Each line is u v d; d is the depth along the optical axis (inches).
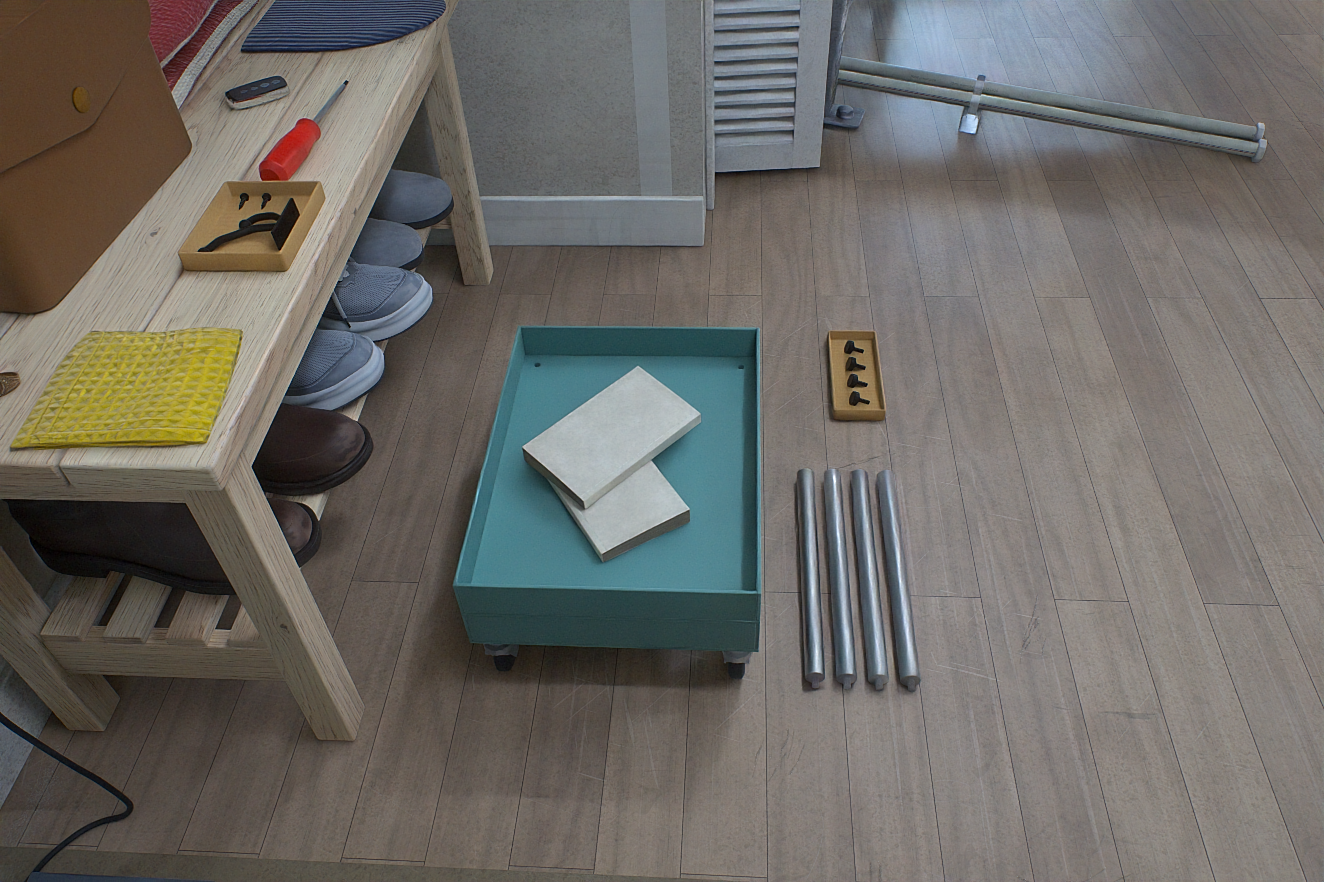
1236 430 53.71
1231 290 61.82
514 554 42.77
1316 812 39.43
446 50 54.82
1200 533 49.07
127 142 37.99
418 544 50.55
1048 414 55.09
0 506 42.04
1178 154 72.72
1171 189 69.67
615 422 45.66
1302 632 45.03
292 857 39.82
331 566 49.81
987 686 43.80
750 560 42.05
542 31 58.13
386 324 50.23
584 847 39.63
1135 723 42.33
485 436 55.66
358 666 45.77
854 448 53.91
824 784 41.03
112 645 39.68
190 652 39.67
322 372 46.39
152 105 39.29
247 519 33.29
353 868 39.29
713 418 47.96
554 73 59.86
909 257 65.47
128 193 38.23
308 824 40.73
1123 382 56.59
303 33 48.98
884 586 47.65
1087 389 56.32
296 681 39.96
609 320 62.23
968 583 47.58
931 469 52.65
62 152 34.70
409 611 47.75
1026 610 46.41
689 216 65.65
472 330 62.09
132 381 31.81
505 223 66.90
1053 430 54.24
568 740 42.83
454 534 50.91
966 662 44.66
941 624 46.07
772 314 62.00
